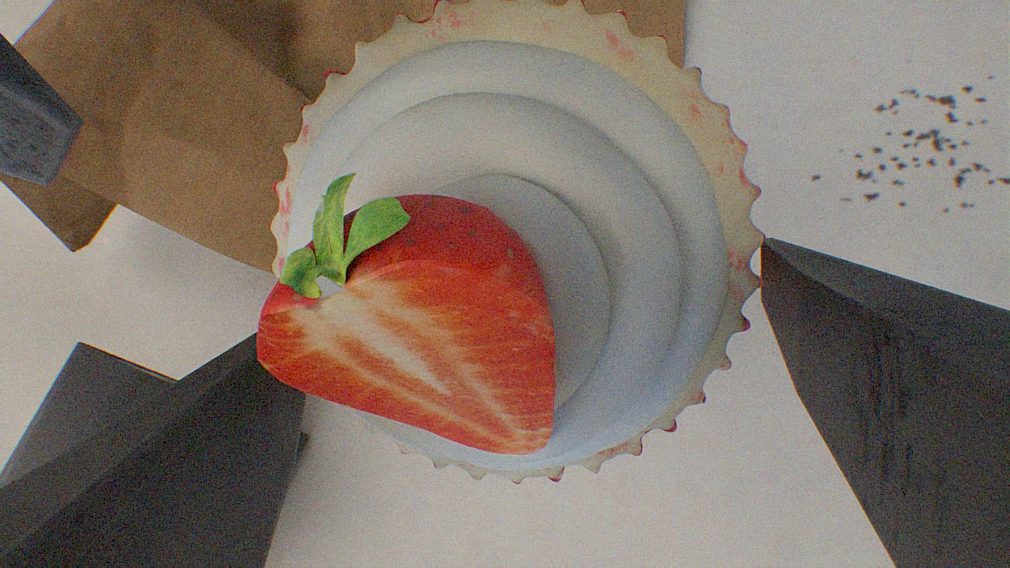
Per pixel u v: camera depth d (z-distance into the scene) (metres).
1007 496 0.052
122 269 0.287
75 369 0.165
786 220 0.226
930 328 0.060
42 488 0.063
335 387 0.066
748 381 0.209
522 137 0.070
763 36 0.255
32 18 0.375
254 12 0.298
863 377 0.070
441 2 0.088
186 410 0.075
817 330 0.078
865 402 0.071
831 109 0.237
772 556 0.189
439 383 0.065
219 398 0.081
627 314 0.073
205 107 0.240
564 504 0.208
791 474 0.196
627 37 0.083
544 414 0.070
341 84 0.090
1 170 0.061
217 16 0.268
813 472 0.195
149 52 0.230
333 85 0.091
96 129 0.222
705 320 0.083
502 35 0.084
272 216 0.252
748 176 0.235
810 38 0.250
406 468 0.224
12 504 0.061
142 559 0.067
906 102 0.231
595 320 0.069
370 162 0.073
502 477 0.216
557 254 0.066
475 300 0.054
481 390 0.066
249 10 0.293
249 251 0.245
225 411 0.081
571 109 0.077
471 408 0.069
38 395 0.272
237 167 0.247
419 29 0.087
